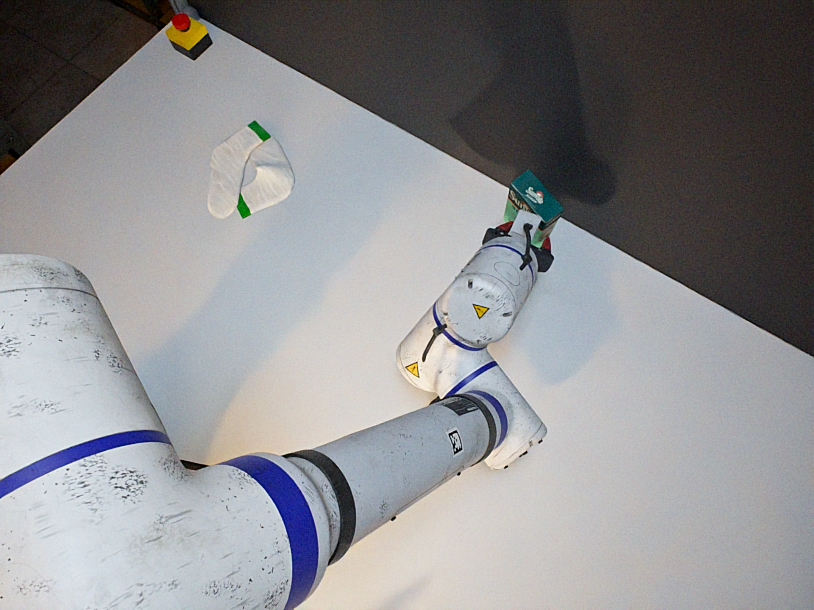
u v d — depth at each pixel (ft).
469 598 2.840
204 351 3.397
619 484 3.009
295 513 1.152
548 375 3.247
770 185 2.448
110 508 0.890
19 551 0.826
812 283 2.764
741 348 3.255
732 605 2.776
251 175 3.860
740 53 2.060
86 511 0.871
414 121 3.771
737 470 3.009
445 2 2.738
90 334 1.090
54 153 4.006
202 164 3.913
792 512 2.920
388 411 3.211
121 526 0.883
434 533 2.960
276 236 3.672
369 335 3.388
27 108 7.695
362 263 3.570
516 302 2.335
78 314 1.102
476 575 2.877
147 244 3.693
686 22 2.089
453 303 2.360
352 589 2.879
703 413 3.128
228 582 0.964
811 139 2.162
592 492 3.001
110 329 1.177
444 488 3.042
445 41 2.960
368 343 3.369
